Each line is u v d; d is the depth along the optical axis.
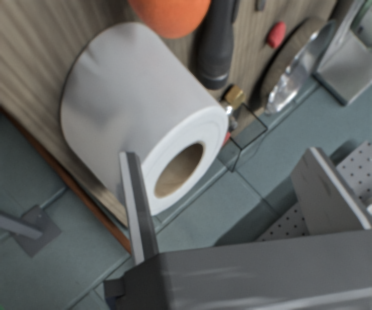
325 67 0.694
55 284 0.647
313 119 0.696
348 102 0.683
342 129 0.691
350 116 0.695
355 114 0.696
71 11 0.236
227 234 0.660
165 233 0.661
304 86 0.707
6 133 0.696
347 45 0.699
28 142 0.693
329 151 0.685
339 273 0.093
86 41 0.255
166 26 0.218
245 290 0.084
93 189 0.421
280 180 0.676
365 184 0.647
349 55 0.696
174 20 0.213
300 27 0.521
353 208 0.125
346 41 0.698
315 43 0.563
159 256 0.084
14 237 0.658
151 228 0.102
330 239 0.098
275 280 0.087
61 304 0.641
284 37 0.500
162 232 0.662
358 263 0.096
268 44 0.461
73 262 0.653
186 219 0.666
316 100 0.702
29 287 0.647
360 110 0.697
